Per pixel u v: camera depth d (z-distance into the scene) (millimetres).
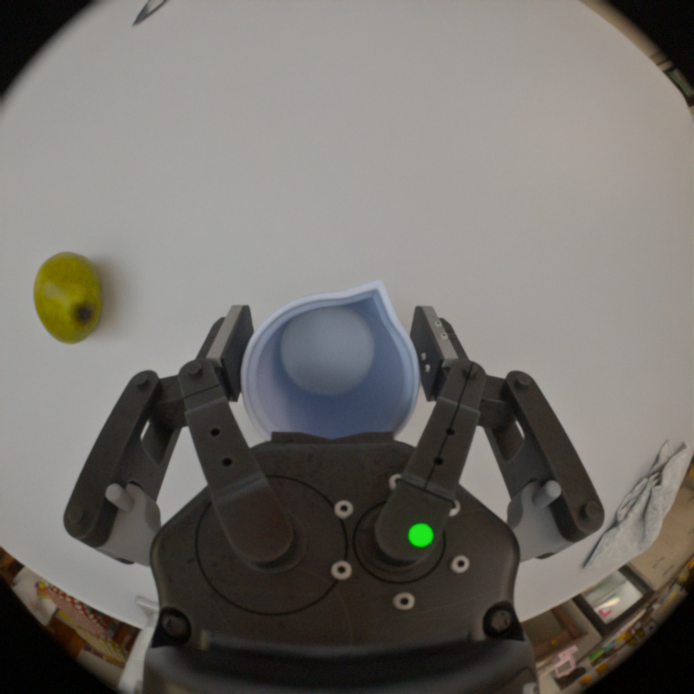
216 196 179
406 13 163
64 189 159
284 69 167
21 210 152
